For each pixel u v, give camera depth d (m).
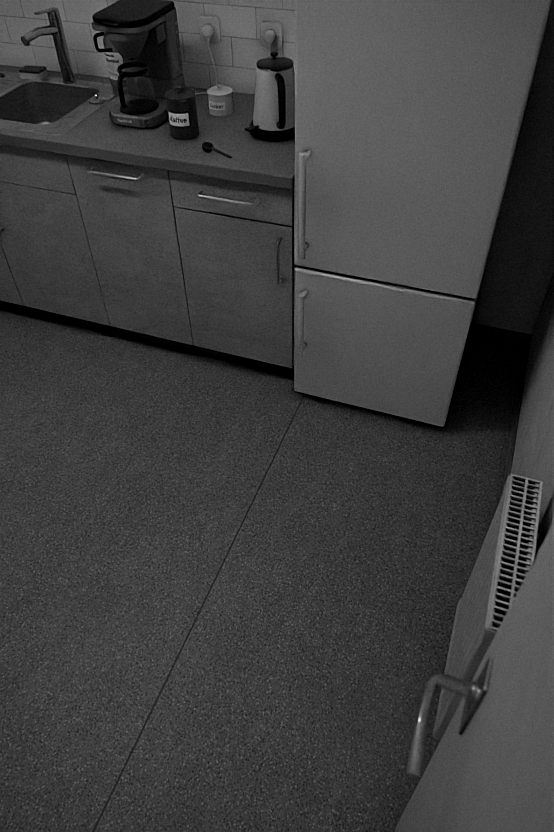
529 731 0.467
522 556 1.231
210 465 2.347
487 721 0.660
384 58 1.594
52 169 2.292
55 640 1.895
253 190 2.059
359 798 1.593
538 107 2.130
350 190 1.870
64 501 2.249
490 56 1.510
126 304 2.640
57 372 2.721
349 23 1.568
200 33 2.338
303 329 2.237
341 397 2.474
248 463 2.350
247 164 2.024
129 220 2.327
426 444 2.394
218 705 1.756
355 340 2.253
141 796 1.606
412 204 1.832
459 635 1.540
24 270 2.720
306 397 2.583
